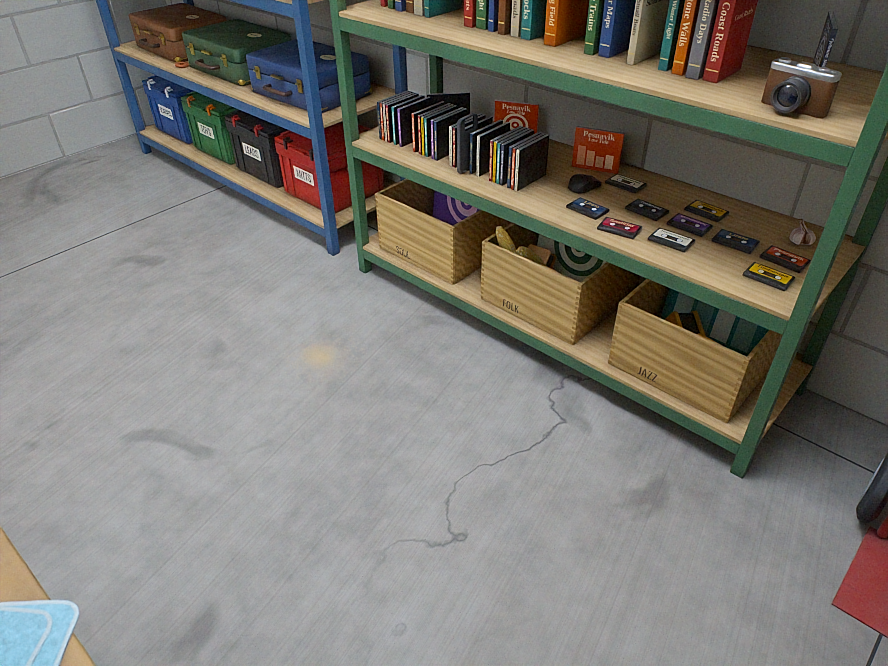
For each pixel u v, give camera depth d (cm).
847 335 186.0
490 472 179.8
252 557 160.6
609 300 208.2
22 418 197.3
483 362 214.3
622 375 191.2
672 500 172.0
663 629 145.6
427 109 210.6
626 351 188.0
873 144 119.5
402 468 181.2
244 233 278.8
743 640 143.5
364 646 143.5
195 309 238.1
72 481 178.9
